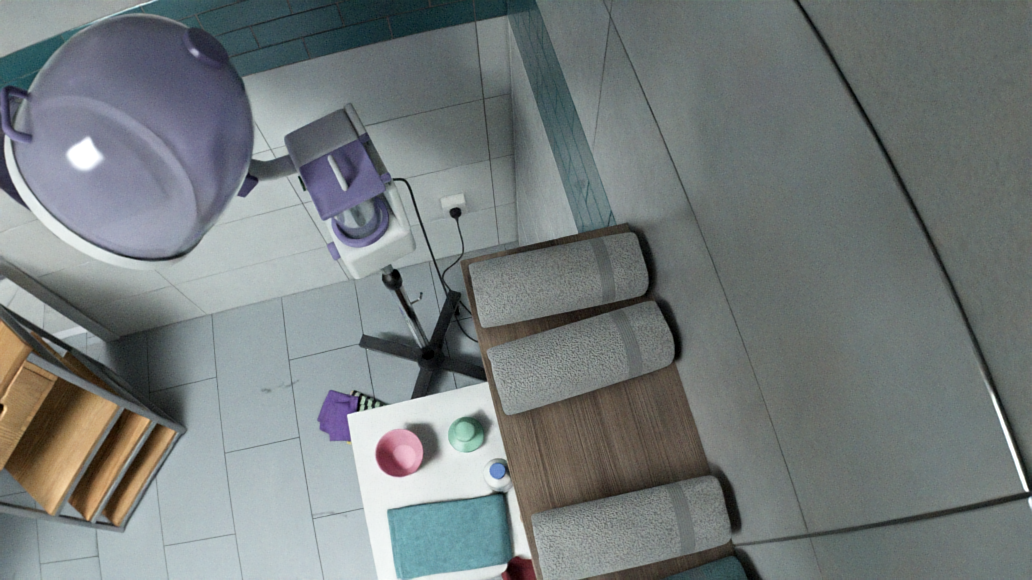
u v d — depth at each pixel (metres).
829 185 0.406
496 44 1.646
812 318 0.470
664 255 0.799
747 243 0.555
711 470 0.799
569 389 0.786
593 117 0.979
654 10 0.627
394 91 1.710
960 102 0.276
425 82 1.710
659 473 0.804
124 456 2.091
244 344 2.515
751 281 0.565
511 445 0.820
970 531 0.321
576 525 0.708
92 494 2.037
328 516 2.268
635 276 0.826
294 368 2.477
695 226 0.671
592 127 1.001
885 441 0.400
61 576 2.151
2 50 1.176
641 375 0.852
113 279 2.135
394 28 1.509
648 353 0.787
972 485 0.316
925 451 0.357
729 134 0.537
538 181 1.709
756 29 0.445
